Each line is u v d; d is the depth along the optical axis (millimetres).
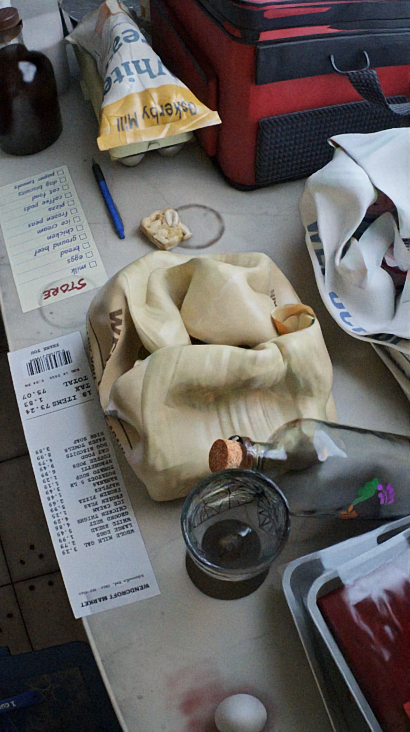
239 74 598
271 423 540
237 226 722
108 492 573
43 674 869
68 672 873
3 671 868
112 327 550
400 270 623
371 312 612
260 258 607
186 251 705
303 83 621
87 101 838
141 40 614
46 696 850
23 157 785
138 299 555
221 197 744
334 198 597
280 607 522
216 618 518
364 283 591
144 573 538
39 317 665
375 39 583
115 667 496
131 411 495
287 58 577
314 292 678
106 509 566
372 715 380
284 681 489
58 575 1388
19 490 1487
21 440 1550
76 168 771
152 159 776
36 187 756
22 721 825
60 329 657
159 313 554
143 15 886
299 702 479
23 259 702
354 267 588
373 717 379
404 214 582
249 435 532
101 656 500
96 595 527
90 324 586
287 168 717
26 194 751
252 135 669
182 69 721
